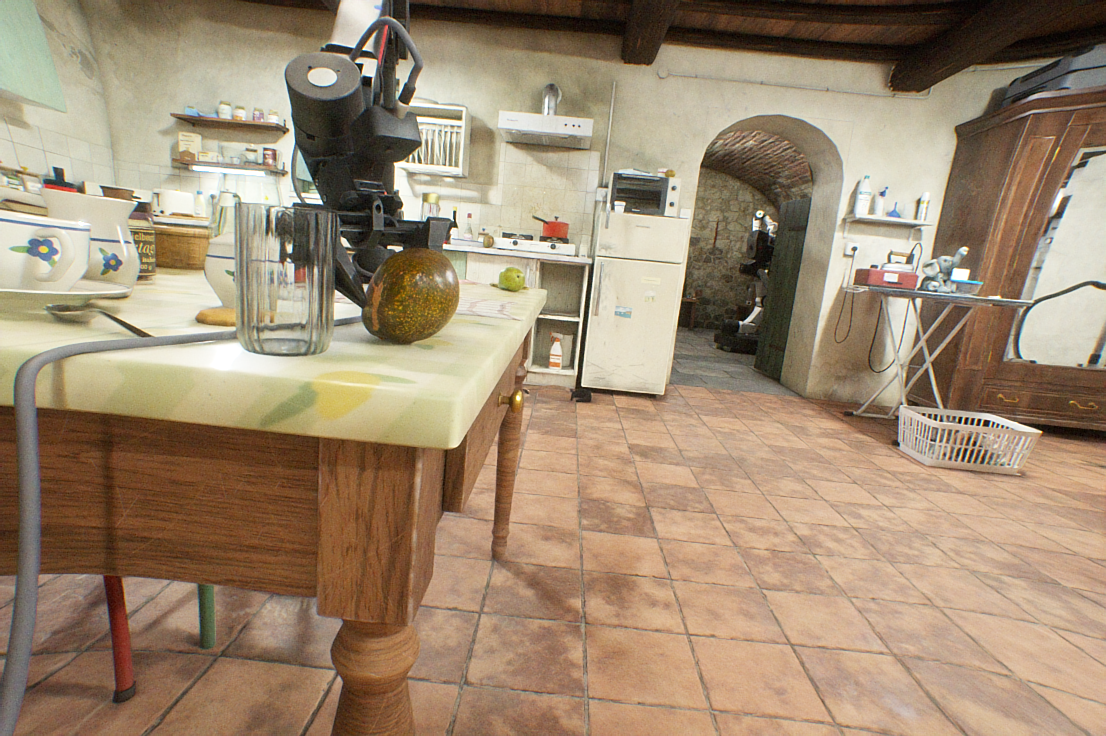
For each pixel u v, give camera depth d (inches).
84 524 16.85
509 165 166.42
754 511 86.59
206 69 164.96
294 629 50.68
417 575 16.54
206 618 46.67
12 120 146.84
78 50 161.79
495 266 149.78
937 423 115.26
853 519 86.93
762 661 52.49
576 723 43.44
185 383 13.66
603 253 146.80
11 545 17.00
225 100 166.29
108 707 41.83
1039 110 138.70
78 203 22.71
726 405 155.41
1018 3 120.65
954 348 152.47
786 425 140.19
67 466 16.52
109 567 17.08
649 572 66.27
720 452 113.77
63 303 19.18
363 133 18.80
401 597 16.24
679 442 117.65
